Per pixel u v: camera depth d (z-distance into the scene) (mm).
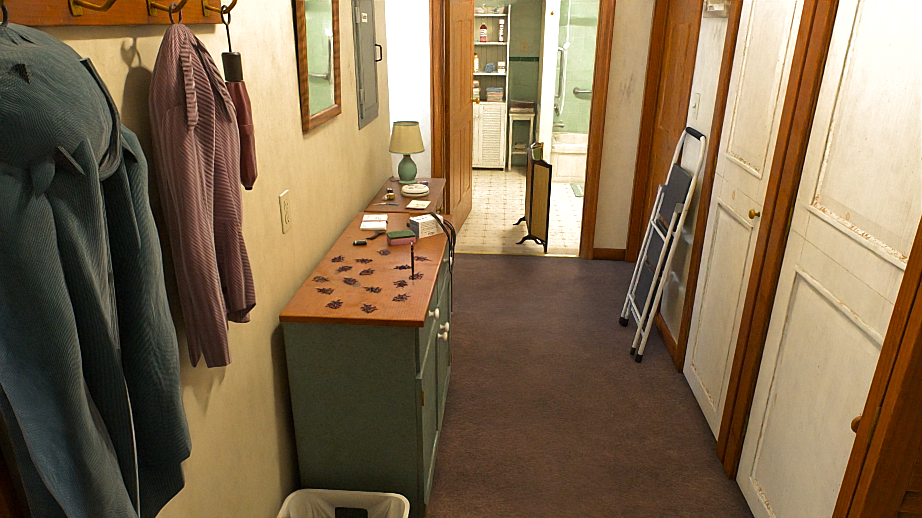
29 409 699
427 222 2228
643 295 3060
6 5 741
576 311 3516
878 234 1435
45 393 695
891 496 929
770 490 1943
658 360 3017
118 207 810
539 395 2730
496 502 2125
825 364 1639
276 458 1749
